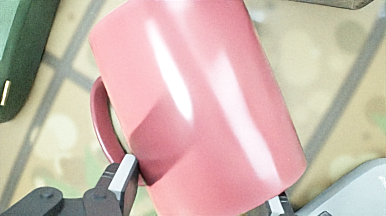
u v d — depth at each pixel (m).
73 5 0.224
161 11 0.132
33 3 0.195
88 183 0.230
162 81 0.133
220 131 0.132
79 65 0.226
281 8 0.202
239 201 0.131
